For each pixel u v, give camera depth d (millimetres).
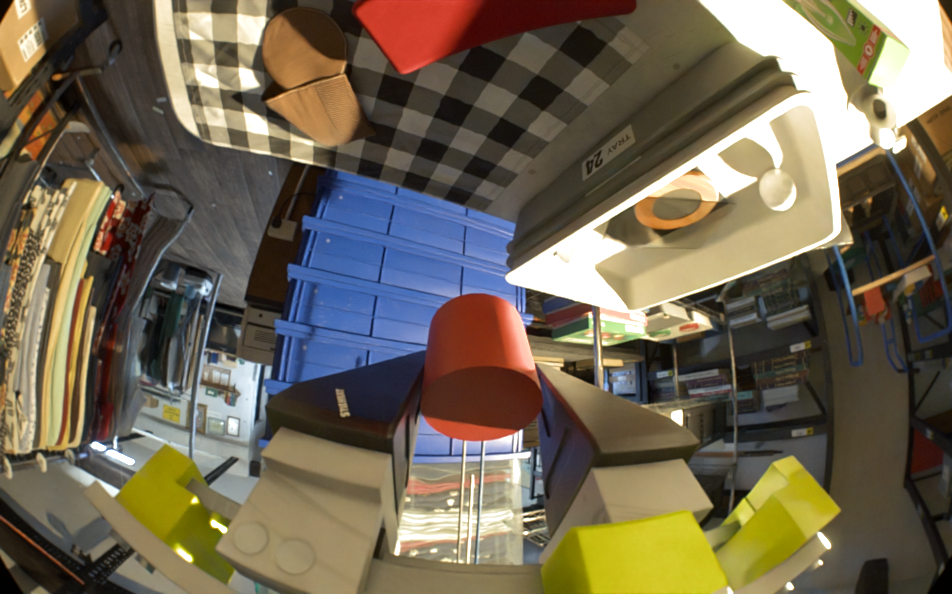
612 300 465
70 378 440
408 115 259
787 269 702
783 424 1533
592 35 168
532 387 76
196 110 205
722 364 1878
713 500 1009
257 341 1001
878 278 934
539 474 3493
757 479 1600
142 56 454
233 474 3666
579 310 987
